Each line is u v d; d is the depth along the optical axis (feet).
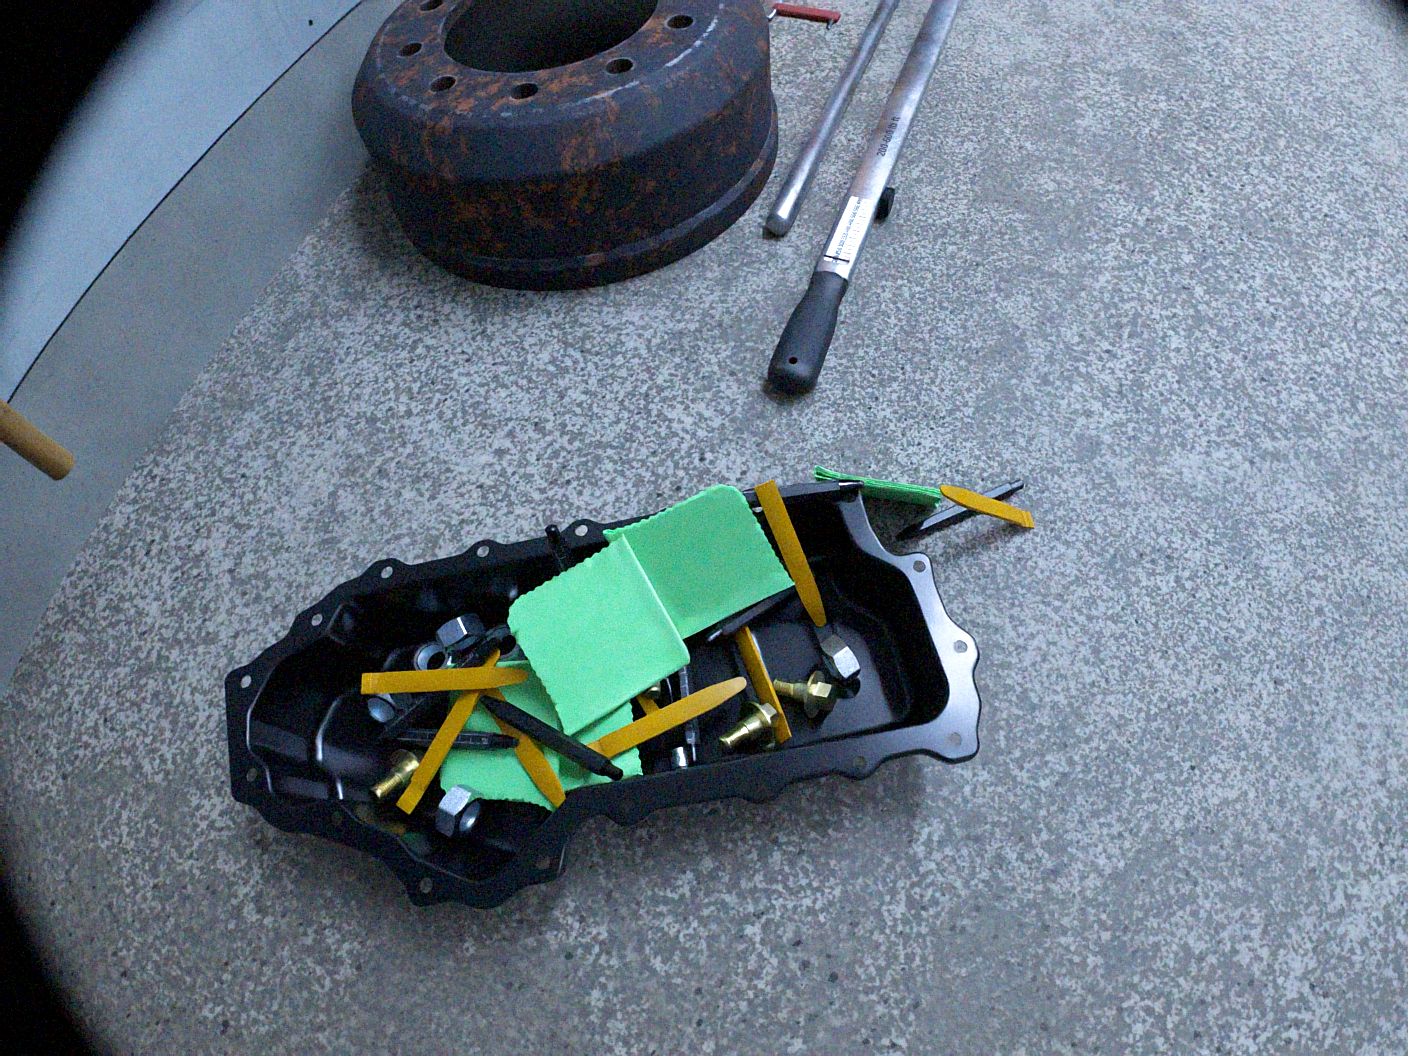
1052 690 1.800
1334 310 2.298
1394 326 2.272
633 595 1.641
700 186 2.268
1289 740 1.728
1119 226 2.457
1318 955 1.521
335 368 2.281
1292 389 2.163
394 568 1.659
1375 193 2.559
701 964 1.569
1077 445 2.090
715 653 1.839
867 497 2.035
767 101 2.395
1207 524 1.977
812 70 2.859
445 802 1.541
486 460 2.116
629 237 2.271
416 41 2.162
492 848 1.645
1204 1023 1.480
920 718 1.640
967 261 2.392
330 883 1.644
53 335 1.809
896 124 2.576
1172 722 1.758
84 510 2.019
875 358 2.233
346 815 1.436
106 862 1.654
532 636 1.577
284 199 2.408
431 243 2.350
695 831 1.685
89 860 1.654
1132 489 2.027
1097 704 1.783
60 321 1.766
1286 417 2.120
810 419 2.147
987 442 2.100
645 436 2.136
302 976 1.557
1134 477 2.043
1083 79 2.825
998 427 2.120
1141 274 2.362
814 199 2.529
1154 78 2.836
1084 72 2.846
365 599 1.652
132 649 1.897
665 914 1.613
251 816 1.708
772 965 1.566
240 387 2.267
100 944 1.566
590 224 2.183
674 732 1.760
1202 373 2.190
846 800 1.706
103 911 1.601
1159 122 2.708
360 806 1.499
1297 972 1.510
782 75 2.848
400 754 1.656
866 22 3.010
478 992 1.548
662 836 1.682
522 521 2.030
